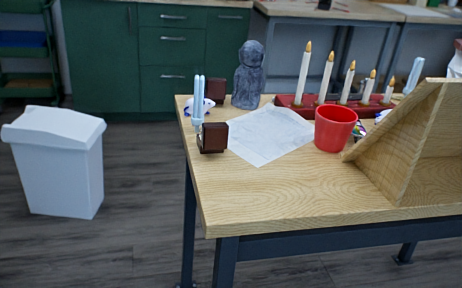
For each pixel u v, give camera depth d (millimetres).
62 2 2249
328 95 1202
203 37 2550
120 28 2400
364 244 893
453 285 1756
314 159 934
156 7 2384
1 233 1762
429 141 896
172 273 1658
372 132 806
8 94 2660
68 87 3081
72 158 1697
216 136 858
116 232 1835
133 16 2380
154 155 2443
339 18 2471
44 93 2715
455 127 843
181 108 1109
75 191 1799
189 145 934
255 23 3176
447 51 3771
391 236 901
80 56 2432
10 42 2515
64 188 1793
